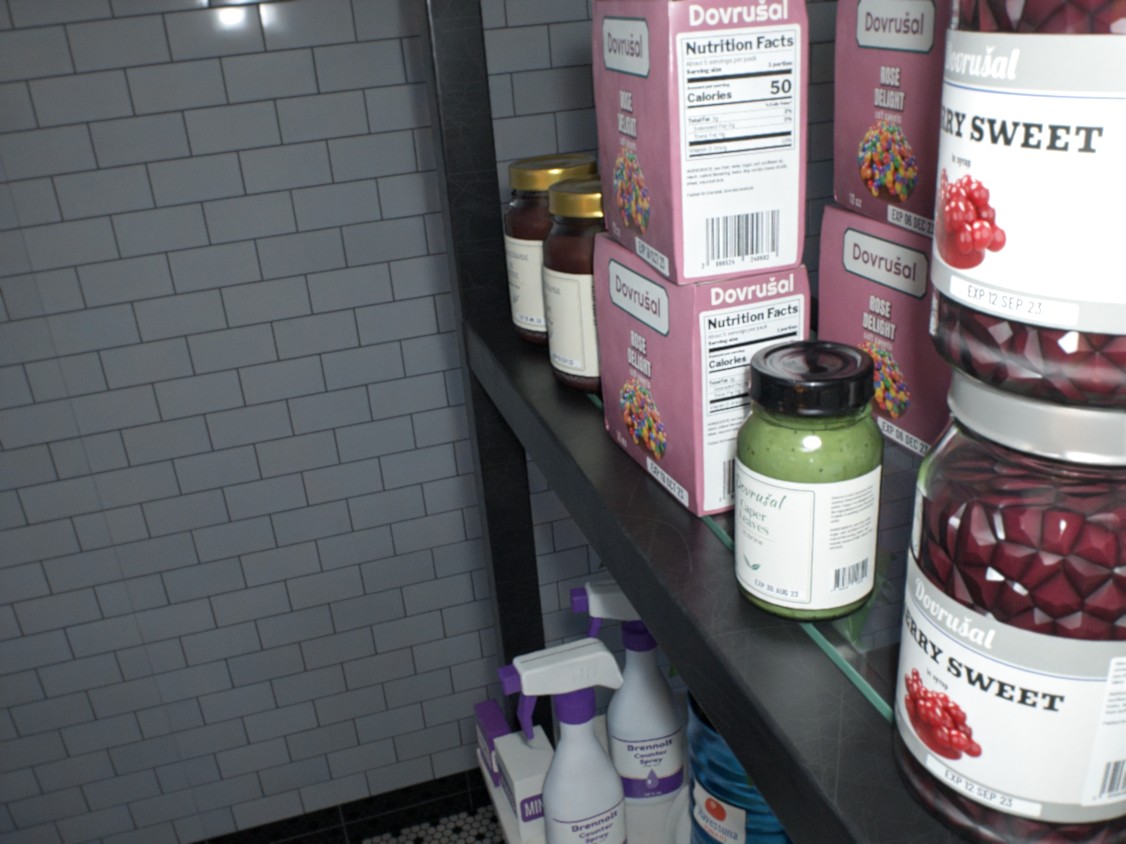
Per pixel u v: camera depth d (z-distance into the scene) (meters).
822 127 2.042
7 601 1.899
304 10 1.670
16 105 1.591
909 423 0.511
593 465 0.531
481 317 0.780
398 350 1.950
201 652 2.067
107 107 1.634
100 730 2.064
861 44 0.487
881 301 0.511
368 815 2.362
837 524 0.368
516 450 0.834
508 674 0.754
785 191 0.416
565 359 0.615
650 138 0.421
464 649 2.263
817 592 0.380
